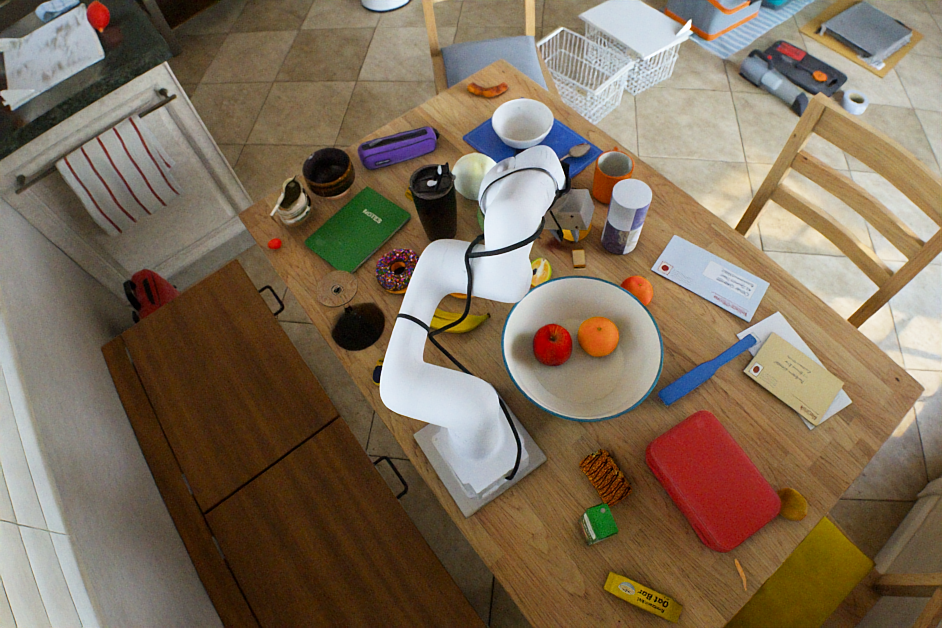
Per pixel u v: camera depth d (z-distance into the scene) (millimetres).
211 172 1867
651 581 840
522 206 733
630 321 1025
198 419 1367
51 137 1428
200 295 1560
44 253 1526
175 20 2886
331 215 1277
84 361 1350
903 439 1602
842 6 2717
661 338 957
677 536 870
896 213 2029
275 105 2655
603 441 960
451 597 1118
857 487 1550
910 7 2712
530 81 1451
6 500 595
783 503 843
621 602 829
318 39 2904
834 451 909
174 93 1535
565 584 851
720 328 1048
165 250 1960
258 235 1266
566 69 2597
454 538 1599
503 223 733
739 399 974
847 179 1132
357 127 2518
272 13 3091
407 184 1304
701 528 824
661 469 867
